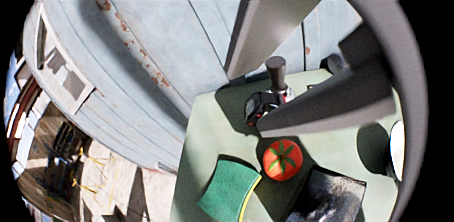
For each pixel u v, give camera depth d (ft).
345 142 0.482
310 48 0.753
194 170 0.782
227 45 0.854
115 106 1.588
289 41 0.774
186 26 0.779
